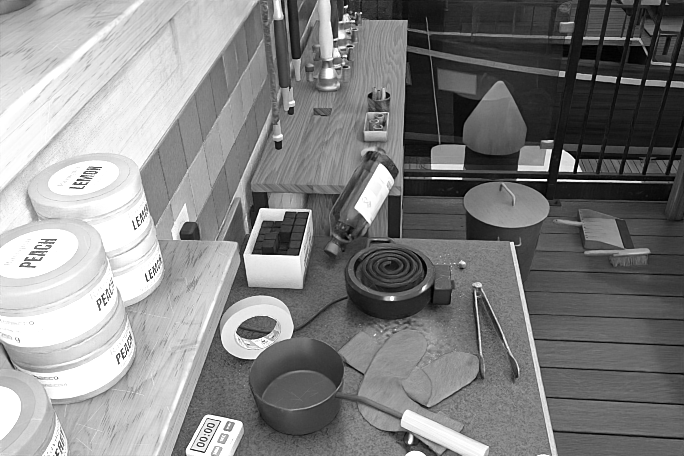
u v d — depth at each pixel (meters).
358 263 1.258
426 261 1.241
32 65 0.327
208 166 1.233
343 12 2.307
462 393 1.066
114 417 0.493
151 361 0.539
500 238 2.472
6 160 0.282
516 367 1.082
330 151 1.618
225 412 1.050
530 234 2.476
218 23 1.291
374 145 1.637
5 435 0.411
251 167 1.576
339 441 0.997
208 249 0.664
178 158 1.071
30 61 0.331
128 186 0.544
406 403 1.046
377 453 0.978
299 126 1.739
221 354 1.155
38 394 0.438
